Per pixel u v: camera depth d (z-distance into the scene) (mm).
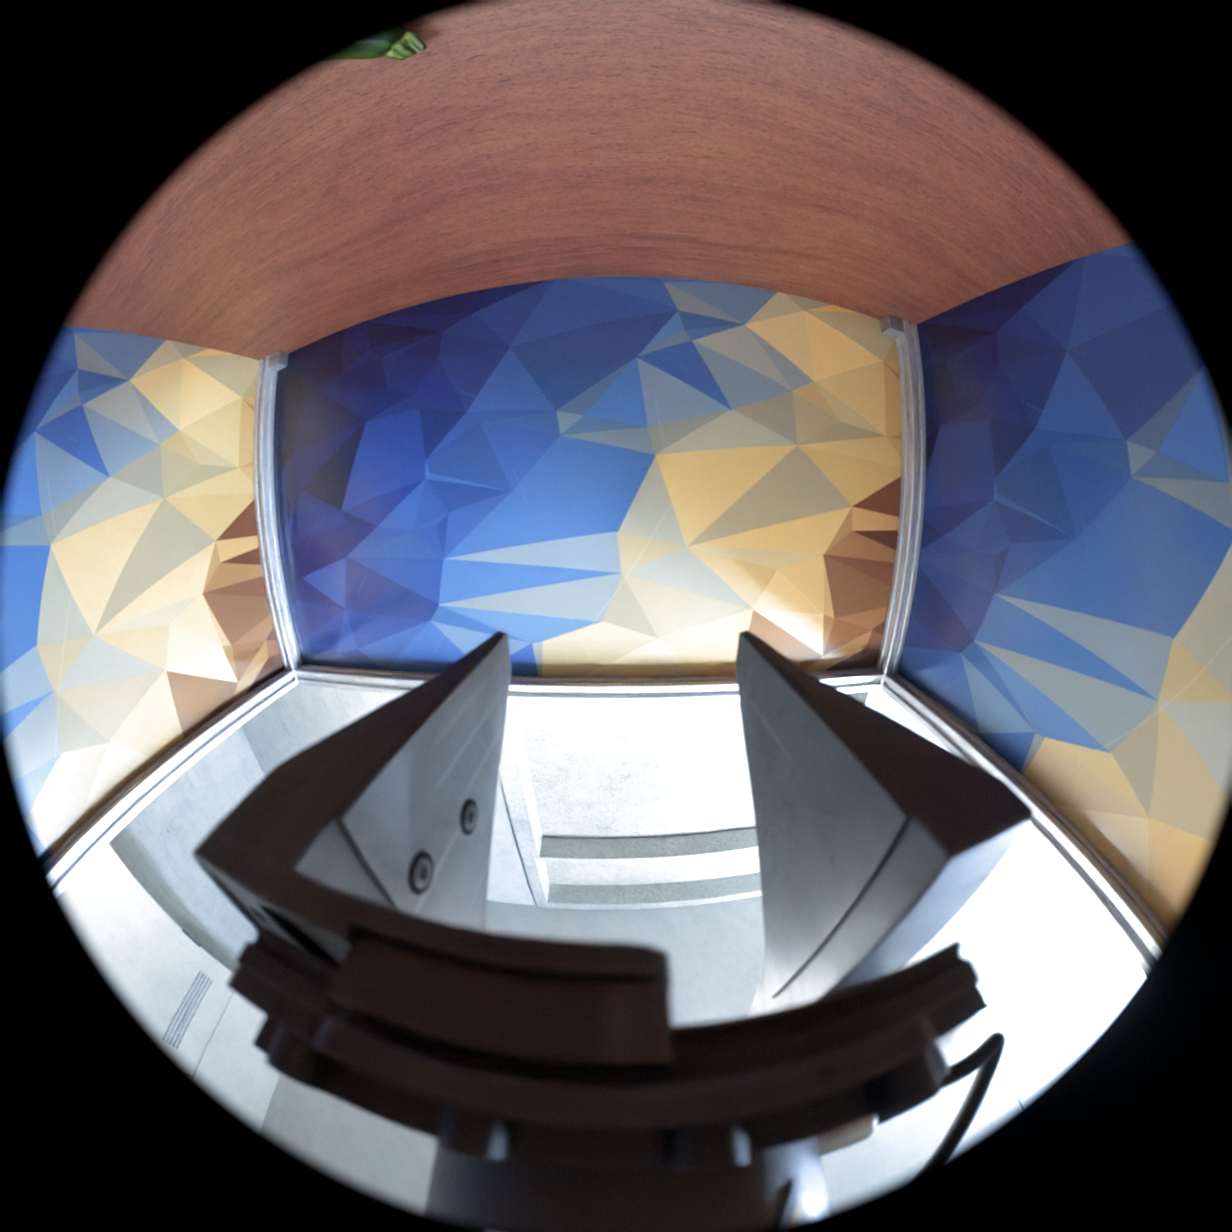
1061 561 215
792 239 257
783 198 192
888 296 313
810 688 66
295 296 246
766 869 72
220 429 319
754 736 86
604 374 429
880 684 536
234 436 354
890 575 510
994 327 220
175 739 259
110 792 122
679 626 533
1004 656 304
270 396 392
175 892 355
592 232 280
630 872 1147
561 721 941
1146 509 97
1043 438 209
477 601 521
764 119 97
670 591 518
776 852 68
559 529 492
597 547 500
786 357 416
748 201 208
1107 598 156
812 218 211
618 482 474
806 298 383
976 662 353
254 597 452
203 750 296
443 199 184
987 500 319
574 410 444
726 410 444
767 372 425
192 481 288
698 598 521
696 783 1019
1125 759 114
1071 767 181
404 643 540
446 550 498
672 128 123
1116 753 127
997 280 172
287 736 868
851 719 55
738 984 777
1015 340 198
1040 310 142
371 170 113
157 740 226
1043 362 172
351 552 494
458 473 466
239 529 405
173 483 253
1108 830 109
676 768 998
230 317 207
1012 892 720
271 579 474
